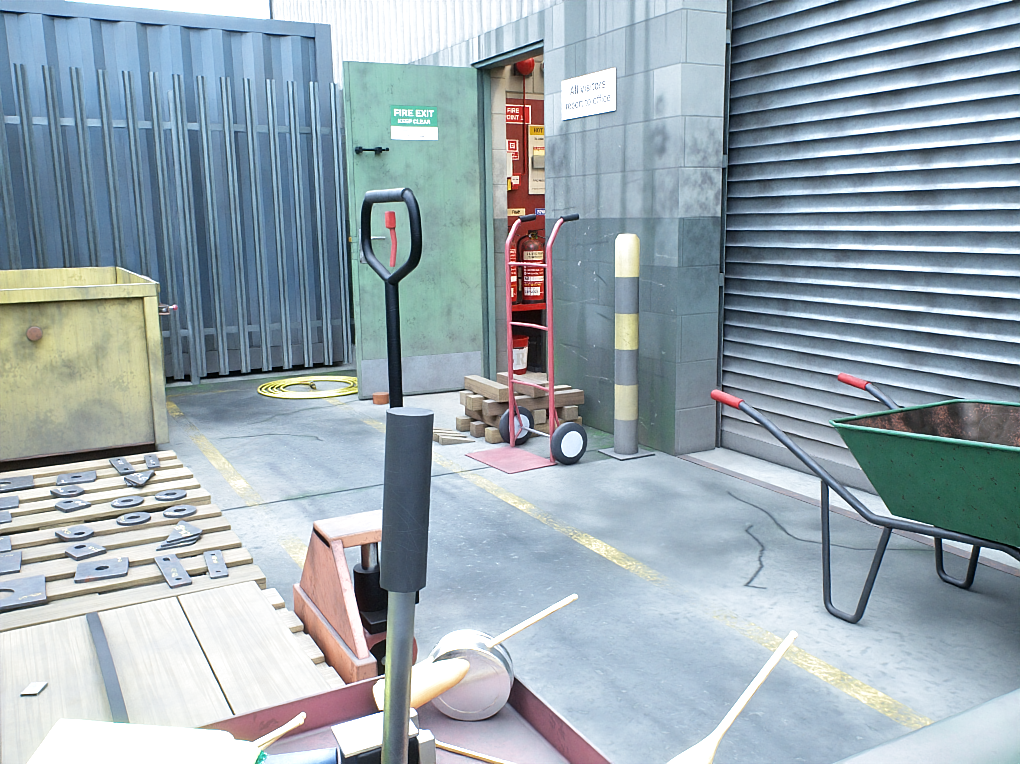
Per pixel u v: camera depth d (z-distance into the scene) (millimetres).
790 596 2776
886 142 3544
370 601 2237
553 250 5176
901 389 3591
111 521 3163
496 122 5992
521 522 3475
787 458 4145
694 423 4413
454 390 6118
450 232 5884
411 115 5662
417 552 489
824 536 2638
